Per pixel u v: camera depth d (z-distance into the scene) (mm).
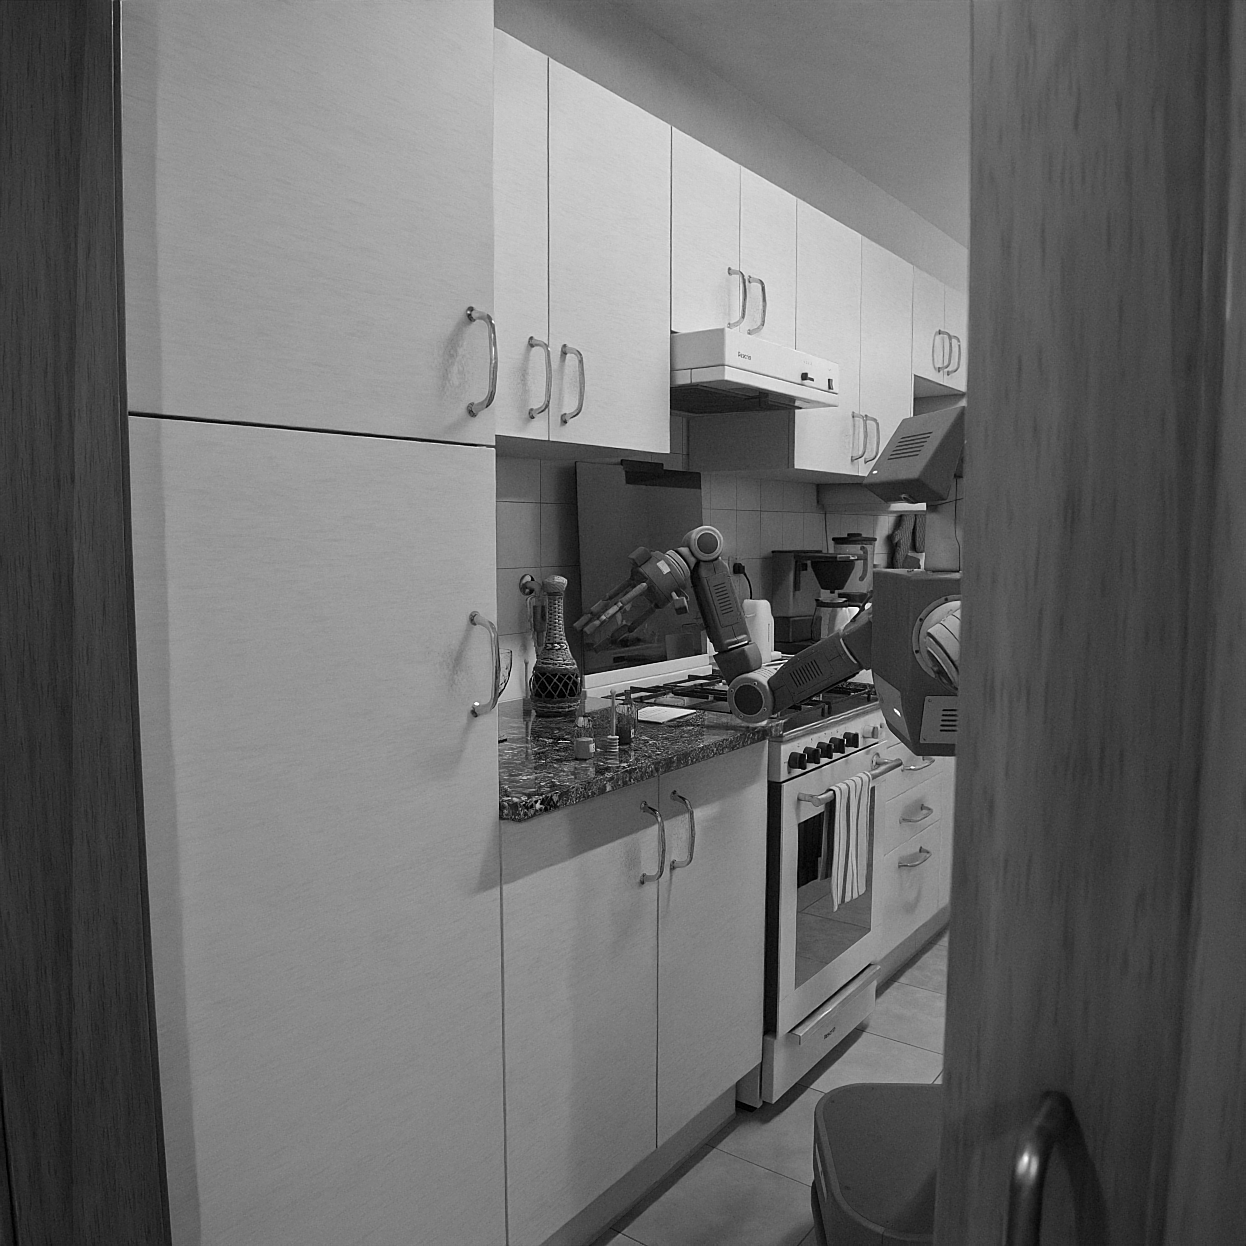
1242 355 245
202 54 1030
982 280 332
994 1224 351
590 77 2436
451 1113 1412
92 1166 834
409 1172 1352
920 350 3342
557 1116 1605
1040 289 321
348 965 1253
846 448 2917
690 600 2918
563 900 1589
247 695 1121
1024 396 327
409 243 1269
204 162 1041
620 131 2000
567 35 2360
